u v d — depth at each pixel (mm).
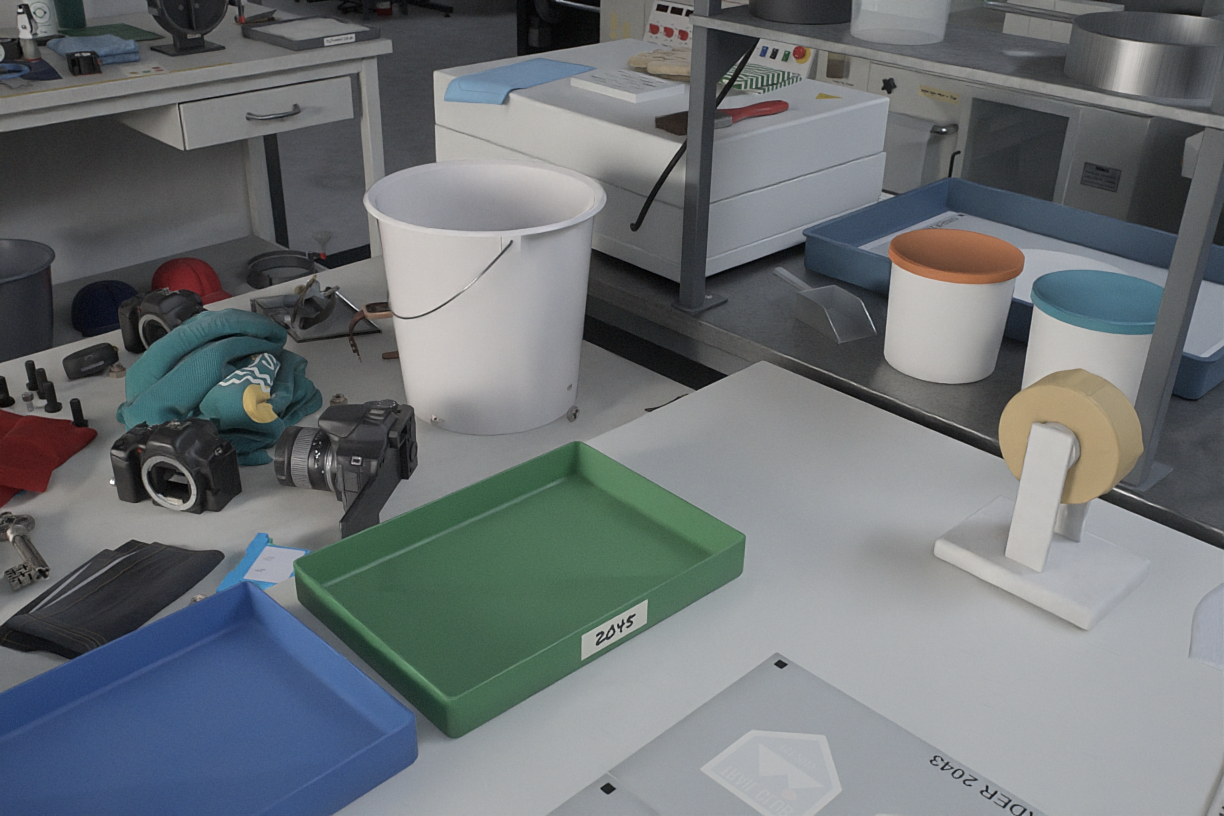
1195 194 1056
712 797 819
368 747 800
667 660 945
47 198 3339
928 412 1324
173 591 1119
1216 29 1159
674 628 980
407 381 1443
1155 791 832
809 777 837
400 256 1333
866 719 890
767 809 811
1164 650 967
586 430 1436
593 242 1713
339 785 791
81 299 3097
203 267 3290
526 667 884
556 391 1431
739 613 999
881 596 1024
